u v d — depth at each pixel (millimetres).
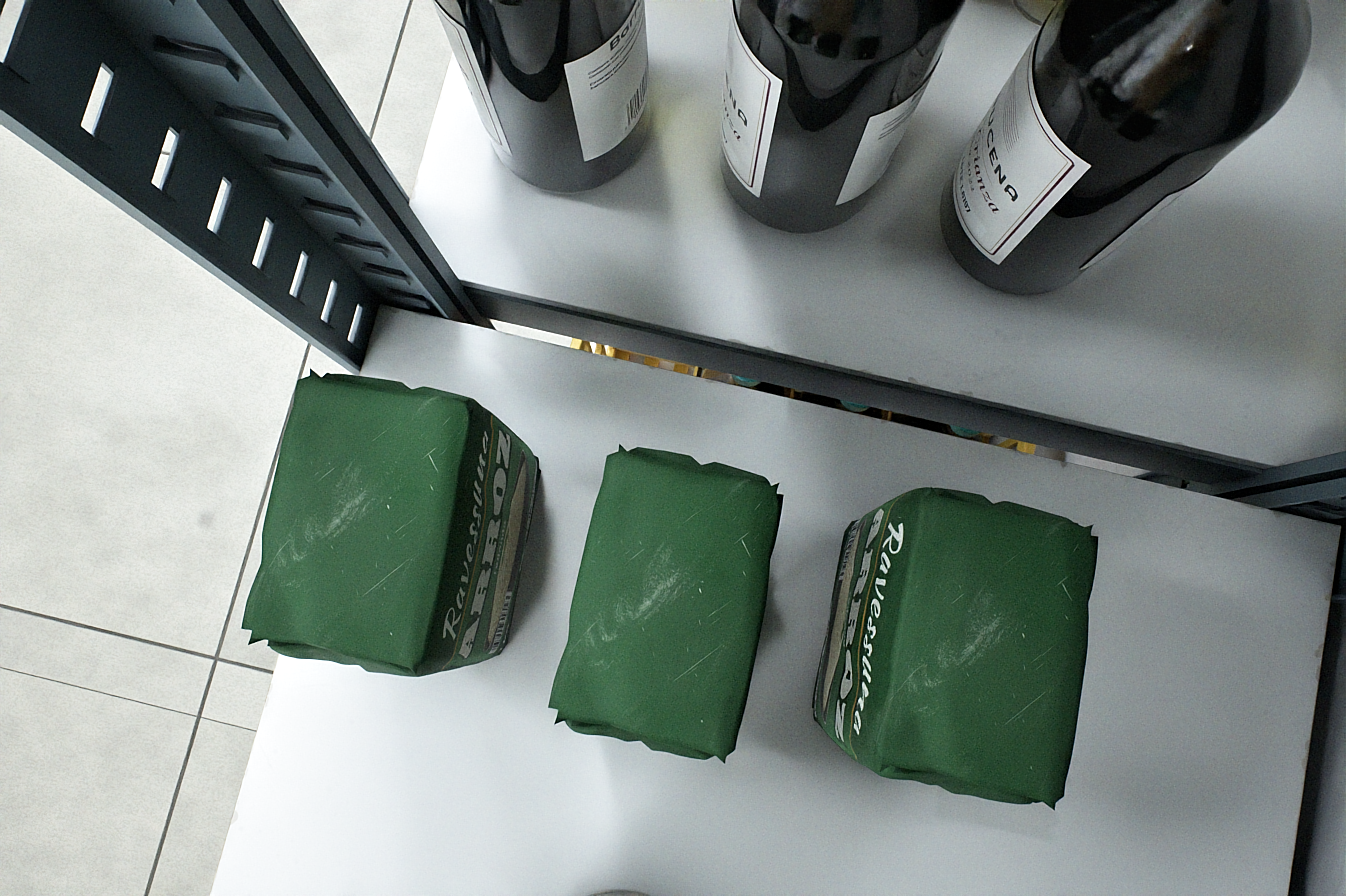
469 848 481
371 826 483
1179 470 548
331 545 339
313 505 342
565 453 508
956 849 479
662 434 509
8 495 1413
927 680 333
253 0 271
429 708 490
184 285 1454
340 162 347
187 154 326
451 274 504
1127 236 441
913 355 513
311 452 346
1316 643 492
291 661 494
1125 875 477
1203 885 476
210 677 1377
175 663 1379
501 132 470
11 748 1364
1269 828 480
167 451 1420
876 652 360
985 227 465
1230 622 494
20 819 1351
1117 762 485
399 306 544
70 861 1343
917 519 342
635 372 513
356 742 488
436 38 1505
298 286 438
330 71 1499
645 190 527
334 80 1497
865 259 521
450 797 484
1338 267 518
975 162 452
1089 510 502
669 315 517
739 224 524
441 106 534
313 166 366
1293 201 524
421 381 513
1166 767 484
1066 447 557
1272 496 499
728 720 332
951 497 347
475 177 528
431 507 341
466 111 534
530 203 526
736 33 389
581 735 488
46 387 1434
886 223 523
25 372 1437
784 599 497
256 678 1375
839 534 501
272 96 292
